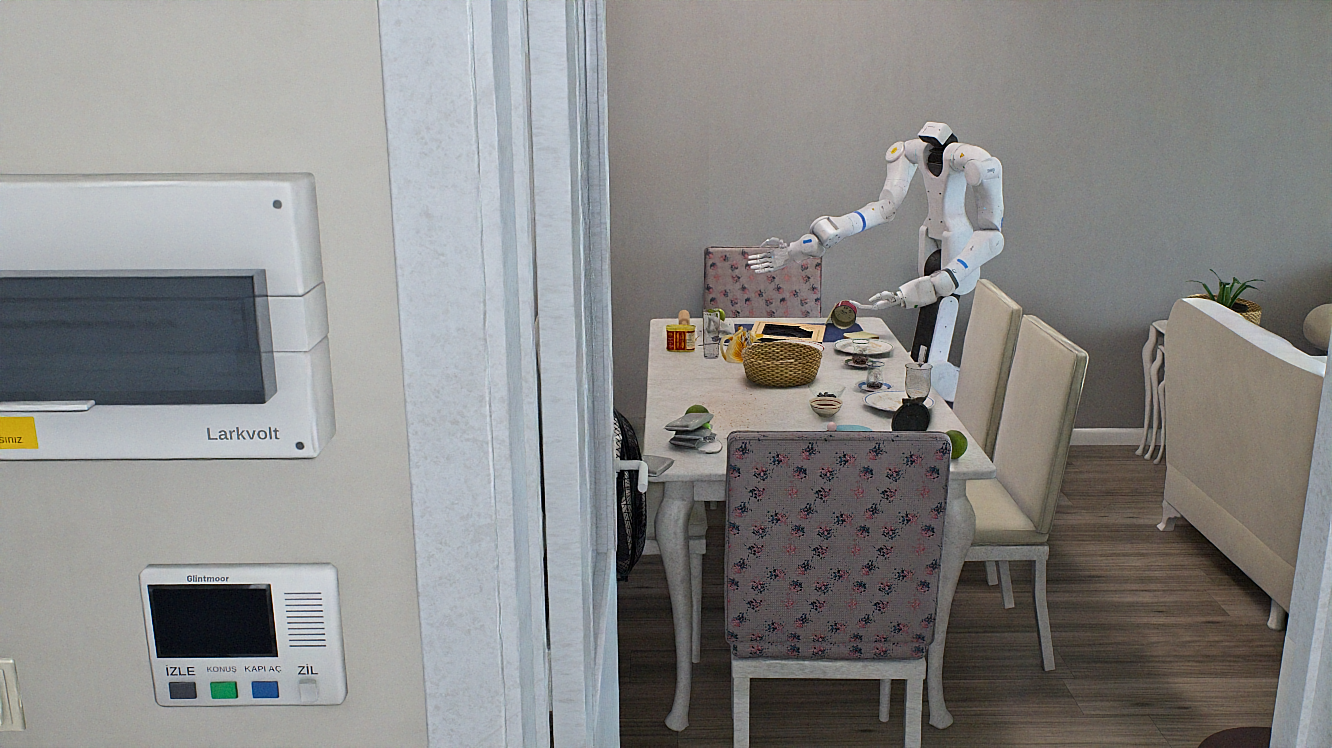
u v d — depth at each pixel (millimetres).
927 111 5086
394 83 1055
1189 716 3295
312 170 1089
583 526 1443
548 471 1373
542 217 1295
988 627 3796
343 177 1091
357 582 1200
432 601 1191
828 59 5025
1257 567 3797
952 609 3916
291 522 1182
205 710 1237
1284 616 3762
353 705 1237
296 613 1180
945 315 4657
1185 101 5084
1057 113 5093
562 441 1364
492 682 1216
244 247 1037
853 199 5185
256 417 1079
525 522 1278
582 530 1425
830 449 2584
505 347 1135
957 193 4544
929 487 2614
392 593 1203
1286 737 1401
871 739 3194
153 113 1074
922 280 4217
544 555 4338
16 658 1219
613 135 4925
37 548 1187
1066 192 5184
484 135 1081
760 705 3358
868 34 4999
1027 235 5234
